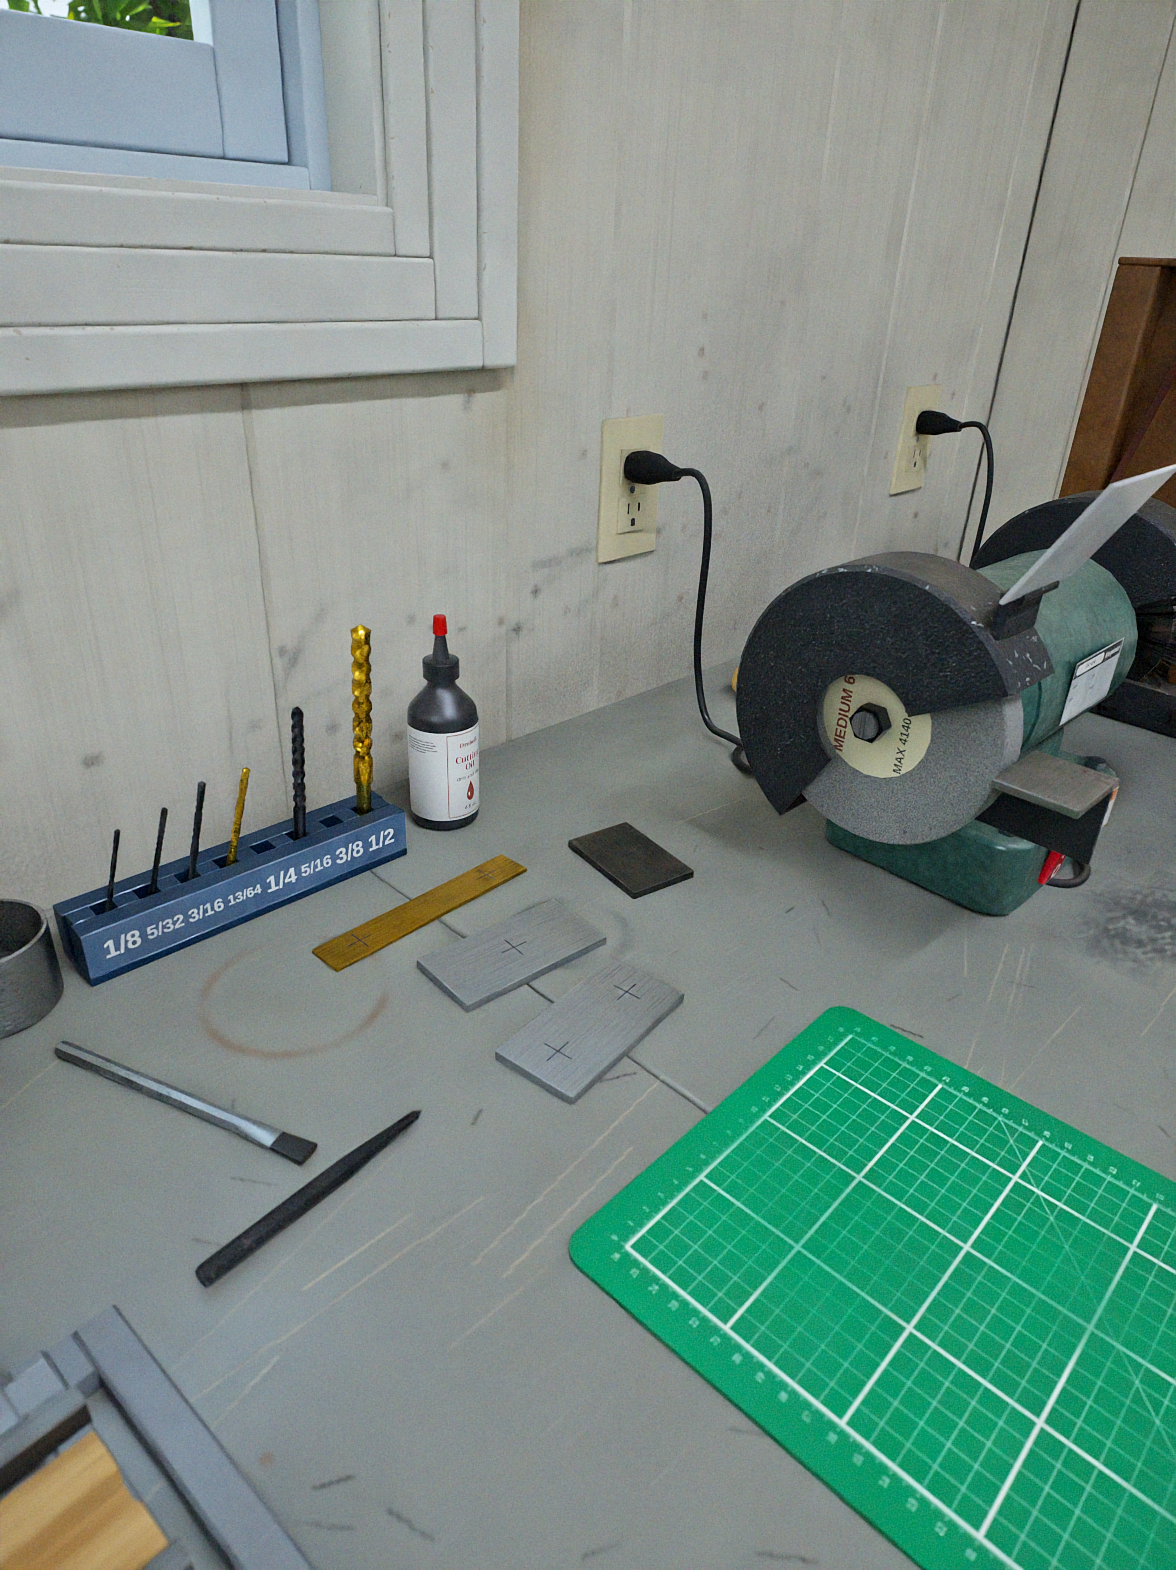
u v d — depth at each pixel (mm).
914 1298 395
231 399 577
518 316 696
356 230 584
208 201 523
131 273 506
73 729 582
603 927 610
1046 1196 441
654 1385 364
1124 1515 329
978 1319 388
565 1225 422
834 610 545
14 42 505
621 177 716
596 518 821
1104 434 872
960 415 1187
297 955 575
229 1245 399
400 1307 387
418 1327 380
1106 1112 491
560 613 832
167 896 563
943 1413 356
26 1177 434
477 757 695
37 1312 380
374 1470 335
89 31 525
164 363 528
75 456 531
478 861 671
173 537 583
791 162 832
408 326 620
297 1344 372
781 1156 455
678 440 857
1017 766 522
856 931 616
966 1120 478
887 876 673
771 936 608
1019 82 1024
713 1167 448
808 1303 391
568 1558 315
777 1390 361
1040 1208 435
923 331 1065
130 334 512
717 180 781
